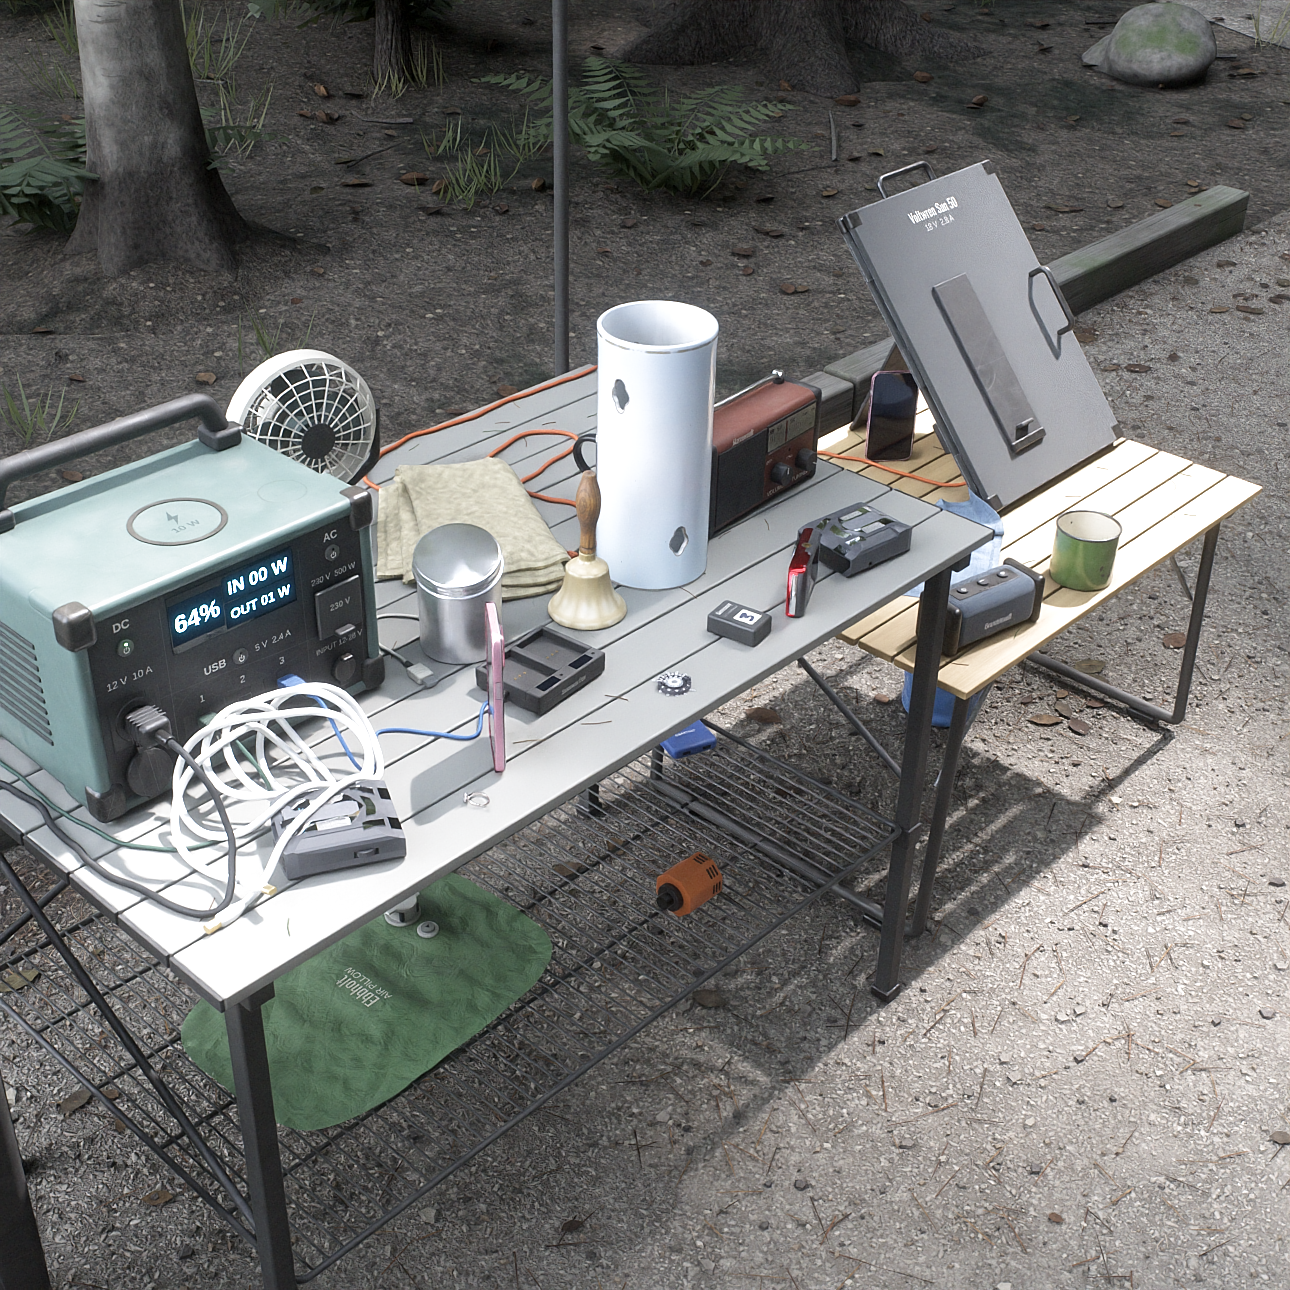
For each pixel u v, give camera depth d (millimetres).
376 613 1677
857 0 6263
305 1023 1911
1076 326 4387
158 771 1540
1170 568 3386
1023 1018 2375
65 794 1575
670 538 1856
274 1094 1835
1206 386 4101
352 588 1633
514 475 2027
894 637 2307
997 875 2615
